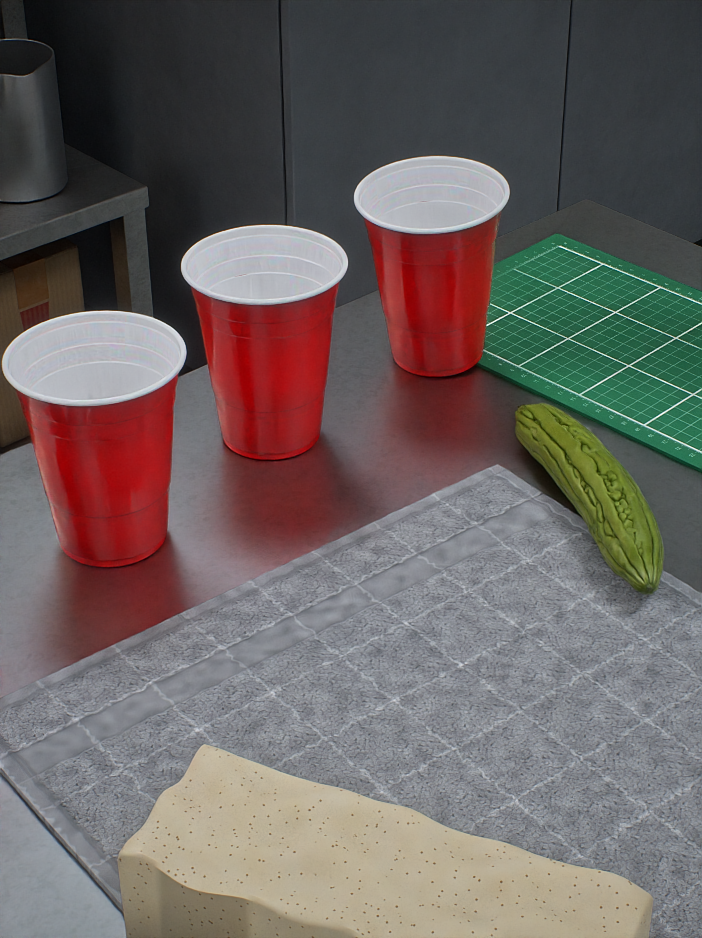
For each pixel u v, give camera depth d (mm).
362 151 2362
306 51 2216
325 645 875
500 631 883
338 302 2456
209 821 698
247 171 2364
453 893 665
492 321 1156
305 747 813
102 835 768
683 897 736
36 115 2158
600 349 1124
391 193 1090
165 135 2483
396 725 826
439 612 897
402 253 1037
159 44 2407
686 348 1124
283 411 1000
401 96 2369
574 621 890
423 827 689
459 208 1098
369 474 1010
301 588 914
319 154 2308
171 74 2413
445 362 1091
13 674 865
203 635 882
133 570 935
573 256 1234
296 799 703
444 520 964
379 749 812
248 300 943
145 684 851
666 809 779
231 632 884
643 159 2812
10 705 839
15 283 2299
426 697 842
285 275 1029
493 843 686
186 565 938
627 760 805
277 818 698
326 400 1079
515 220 2652
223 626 888
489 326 1150
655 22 2683
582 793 787
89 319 934
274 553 947
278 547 951
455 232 1021
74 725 827
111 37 2491
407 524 961
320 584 917
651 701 839
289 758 807
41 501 989
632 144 2775
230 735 821
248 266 1027
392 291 1066
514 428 1050
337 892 665
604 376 1096
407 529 958
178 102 2426
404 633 883
